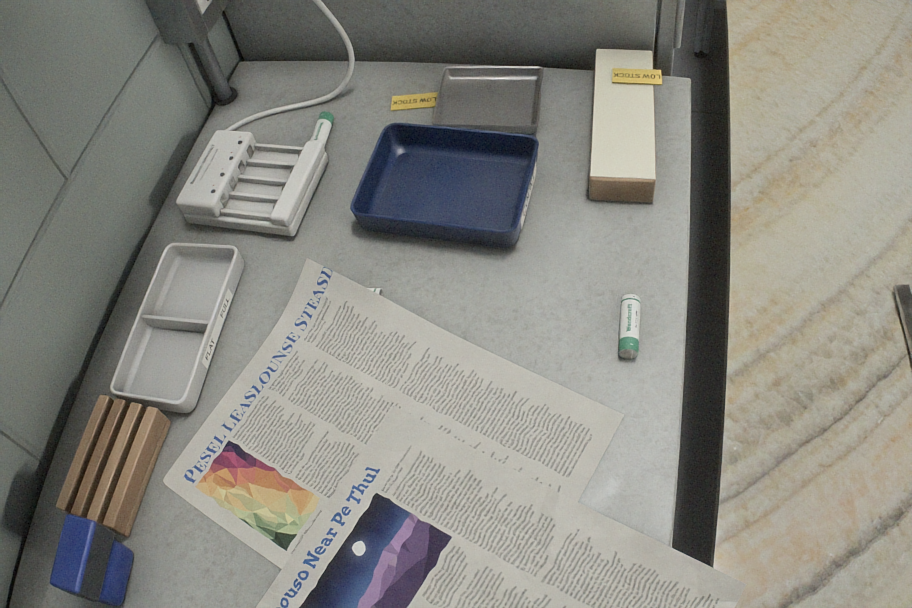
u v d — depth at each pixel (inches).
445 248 24.99
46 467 21.79
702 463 56.04
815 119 35.89
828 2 41.28
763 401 27.98
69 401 23.02
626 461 20.43
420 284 24.28
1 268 19.38
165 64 26.71
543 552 19.17
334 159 27.74
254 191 26.33
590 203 25.52
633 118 25.92
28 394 20.90
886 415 27.05
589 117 27.79
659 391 21.50
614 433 20.92
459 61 30.52
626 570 18.72
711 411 58.33
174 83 27.52
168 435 21.98
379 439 21.36
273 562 19.55
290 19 29.85
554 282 23.88
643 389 21.58
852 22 40.13
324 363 22.91
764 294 30.59
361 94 29.63
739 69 38.27
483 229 23.79
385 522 19.97
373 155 26.04
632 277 23.73
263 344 23.46
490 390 21.96
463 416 21.57
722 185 70.81
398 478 20.66
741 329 29.79
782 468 26.42
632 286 23.55
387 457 21.03
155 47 25.88
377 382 22.41
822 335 29.27
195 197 25.45
